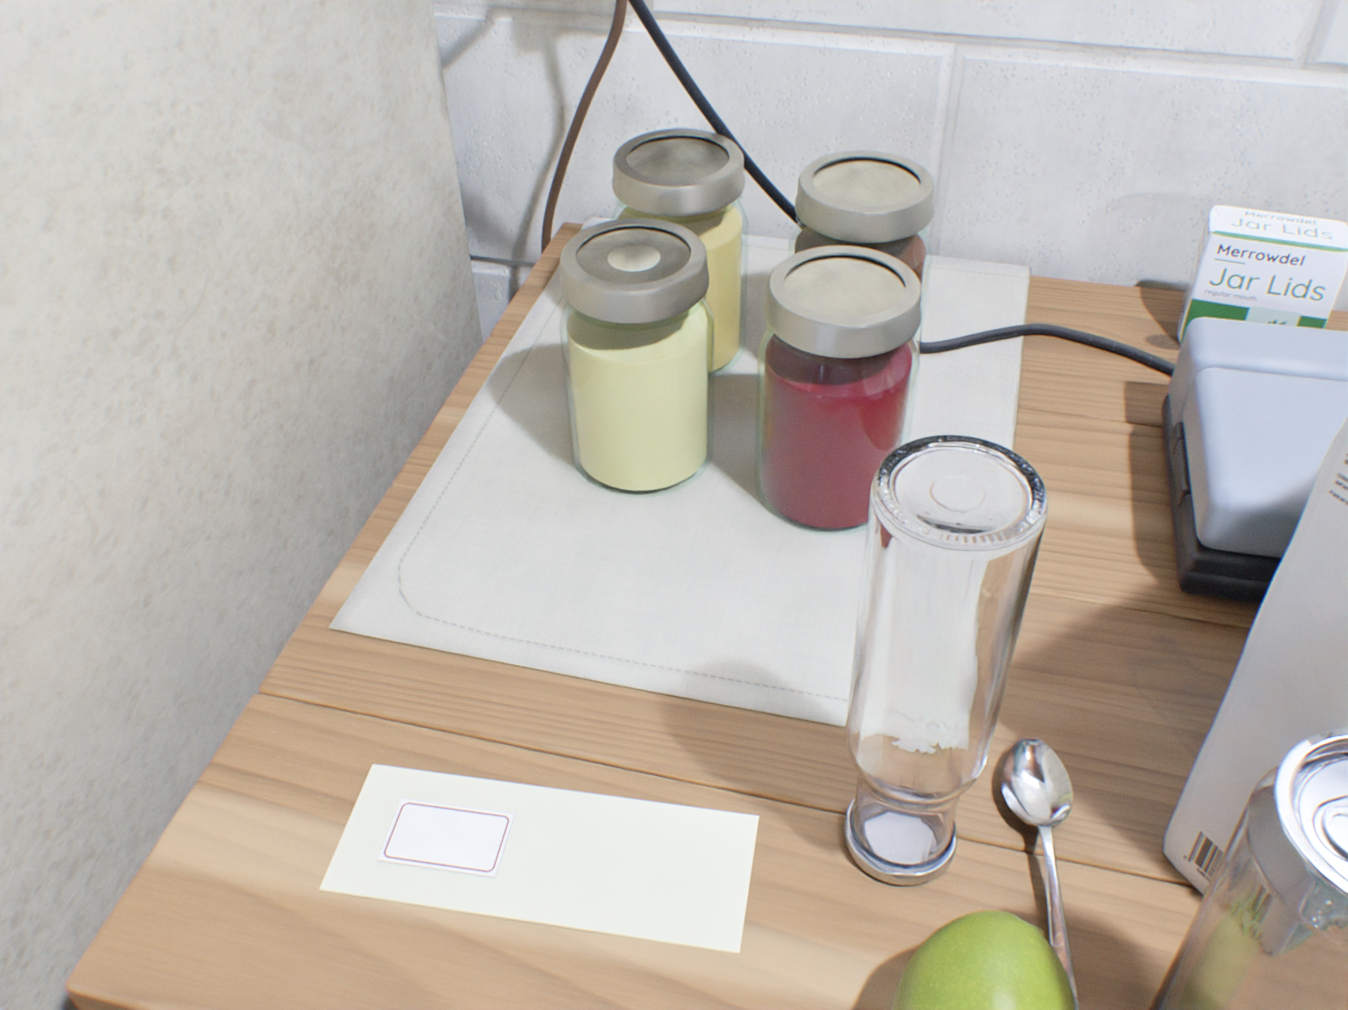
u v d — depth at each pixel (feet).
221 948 1.588
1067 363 2.485
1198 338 2.138
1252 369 2.088
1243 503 1.838
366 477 2.666
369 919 1.614
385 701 1.882
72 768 1.865
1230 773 1.478
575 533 2.145
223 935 1.602
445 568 2.087
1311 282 2.347
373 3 2.379
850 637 1.952
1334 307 2.681
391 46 2.475
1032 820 1.683
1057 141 2.604
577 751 1.806
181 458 2.009
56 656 1.791
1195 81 2.455
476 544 2.129
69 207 1.675
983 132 2.632
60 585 1.775
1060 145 2.608
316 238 2.310
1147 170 2.594
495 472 2.270
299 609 2.470
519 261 3.161
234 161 2.023
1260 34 2.367
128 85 1.750
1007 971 1.327
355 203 2.433
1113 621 1.969
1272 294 2.386
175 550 2.033
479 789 1.755
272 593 2.357
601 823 1.709
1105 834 1.683
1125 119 2.538
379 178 2.512
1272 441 1.922
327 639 1.979
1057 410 2.377
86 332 1.746
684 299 1.972
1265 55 2.389
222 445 2.117
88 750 1.895
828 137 2.728
